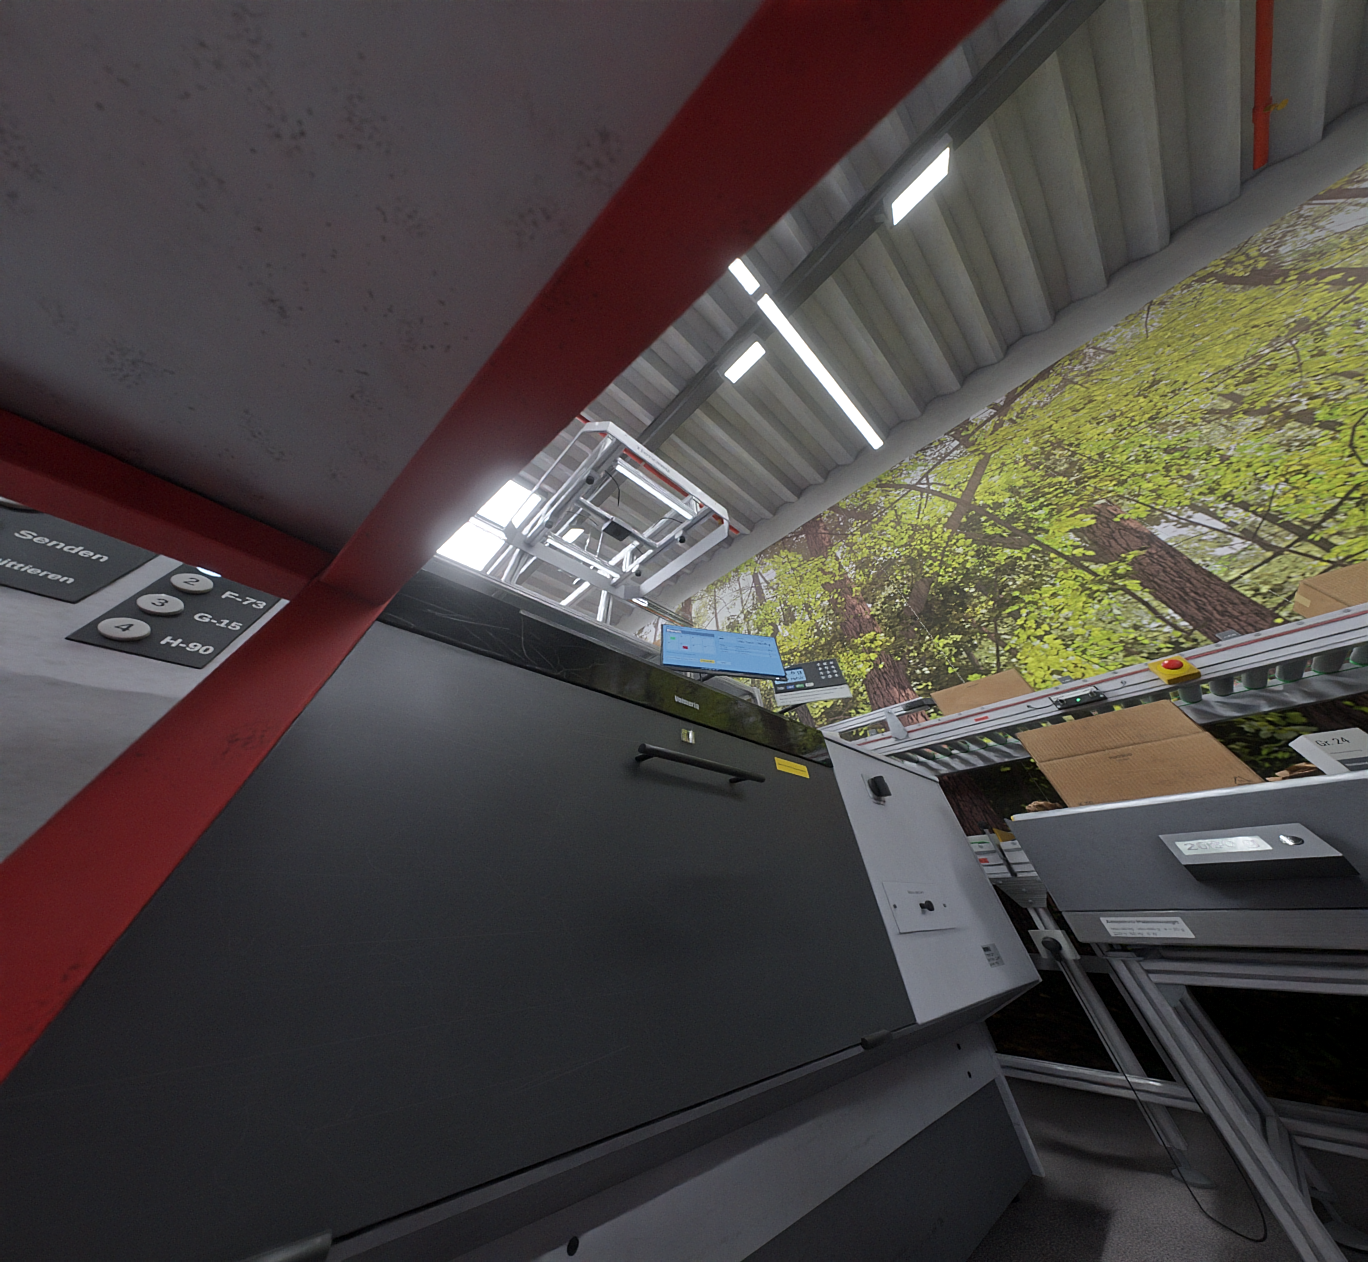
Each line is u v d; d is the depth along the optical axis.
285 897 0.268
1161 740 0.912
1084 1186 0.808
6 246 0.139
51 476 0.181
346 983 0.264
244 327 0.159
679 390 3.357
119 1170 0.187
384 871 0.308
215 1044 0.221
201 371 0.172
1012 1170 0.786
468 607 0.499
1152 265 2.668
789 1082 0.424
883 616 2.744
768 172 0.109
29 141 0.121
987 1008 0.850
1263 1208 0.741
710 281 0.128
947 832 1.105
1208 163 2.404
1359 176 2.068
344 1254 0.211
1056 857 0.868
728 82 0.097
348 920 0.281
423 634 0.444
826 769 0.865
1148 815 0.808
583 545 4.870
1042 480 2.437
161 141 0.121
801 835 0.672
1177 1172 0.829
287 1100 0.225
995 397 3.047
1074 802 0.959
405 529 0.207
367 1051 0.253
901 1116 0.682
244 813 0.278
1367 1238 0.653
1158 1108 0.874
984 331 3.042
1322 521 1.546
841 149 0.106
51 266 0.144
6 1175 0.172
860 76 0.097
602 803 0.464
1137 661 1.714
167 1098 0.204
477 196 0.131
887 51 0.094
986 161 2.350
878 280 2.835
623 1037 0.345
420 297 0.153
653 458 1.329
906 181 1.973
